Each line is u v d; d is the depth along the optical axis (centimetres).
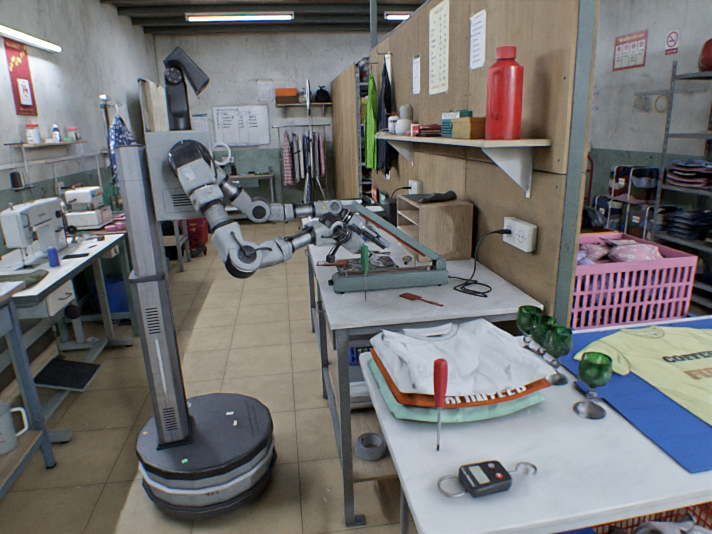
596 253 179.1
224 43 681.0
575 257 147.5
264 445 177.3
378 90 380.7
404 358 110.4
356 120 517.3
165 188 144.5
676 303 172.3
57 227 262.3
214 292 421.4
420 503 81.6
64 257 249.9
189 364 291.3
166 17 567.6
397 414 105.6
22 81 304.7
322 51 704.0
